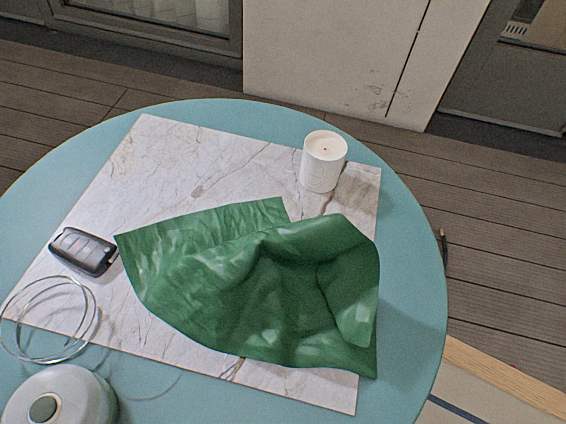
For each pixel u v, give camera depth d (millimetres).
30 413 280
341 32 1433
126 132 557
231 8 1633
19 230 446
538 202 1503
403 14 1332
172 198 490
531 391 636
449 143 1669
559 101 1614
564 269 1323
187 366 370
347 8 1361
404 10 1321
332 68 1558
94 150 531
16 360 363
